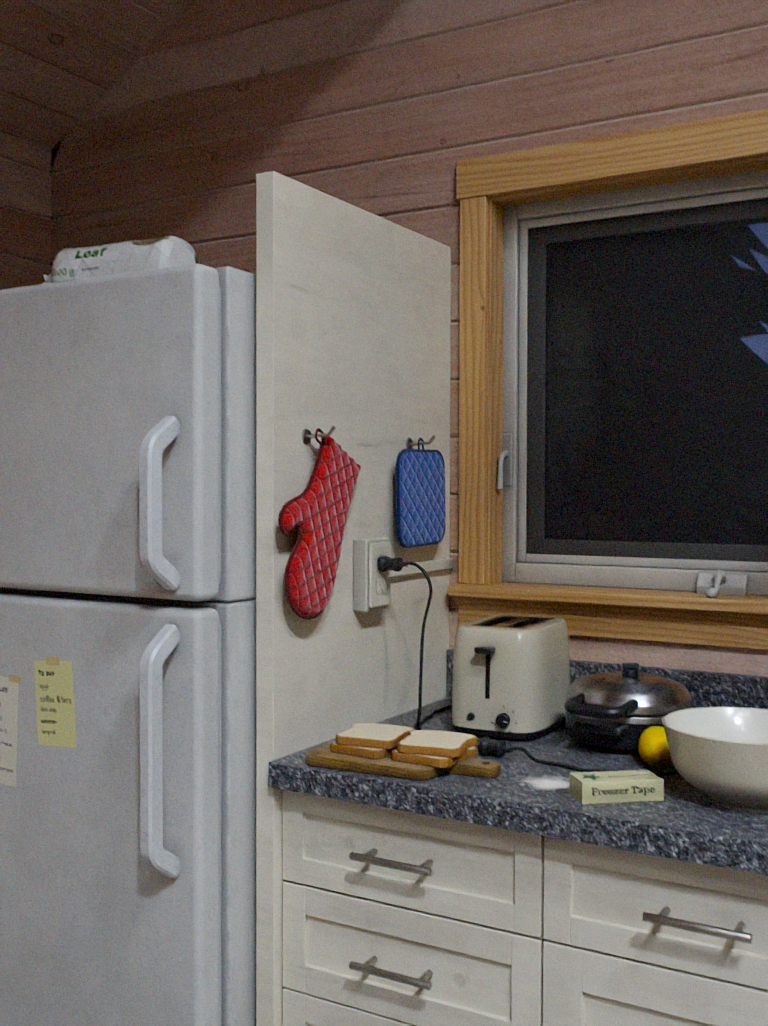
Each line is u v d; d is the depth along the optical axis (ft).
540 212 7.199
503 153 7.041
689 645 6.537
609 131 6.730
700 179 6.661
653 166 6.534
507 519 7.363
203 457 5.318
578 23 6.819
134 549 5.511
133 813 5.549
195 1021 5.369
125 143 8.789
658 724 5.676
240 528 5.576
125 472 5.533
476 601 7.207
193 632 5.325
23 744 5.958
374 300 6.433
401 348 6.723
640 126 6.630
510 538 7.354
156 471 5.205
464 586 7.141
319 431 5.787
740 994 4.494
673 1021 4.665
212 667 5.397
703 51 6.428
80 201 9.059
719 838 4.408
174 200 8.536
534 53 6.973
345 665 6.211
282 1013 5.720
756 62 6.276
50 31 8.048
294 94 7.933
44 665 5.858
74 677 5.747
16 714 5.979
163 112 8.577
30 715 5.925
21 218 8.962
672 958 4.637
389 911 5.354
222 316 5.484
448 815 5.041
